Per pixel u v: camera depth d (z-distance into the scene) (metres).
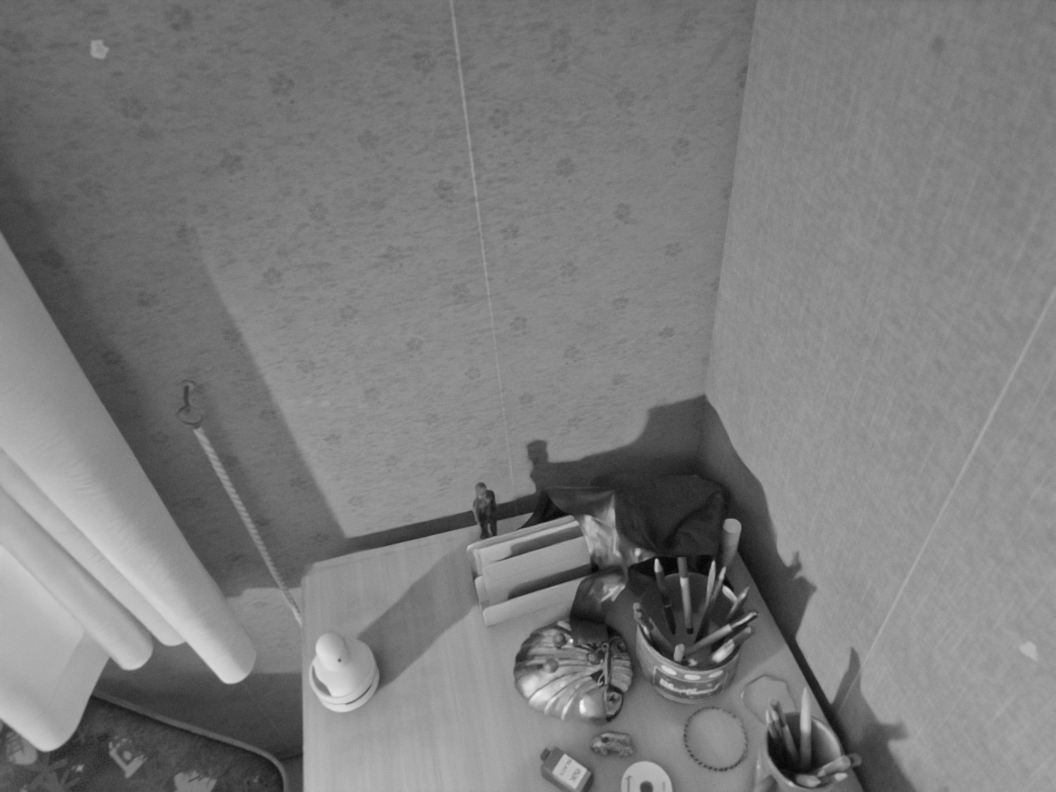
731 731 0.889
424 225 0.820
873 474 0.709
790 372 0.831
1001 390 0.527
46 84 0.647
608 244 0.892
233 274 0.808
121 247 0.760
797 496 0.878
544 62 0.731
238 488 1.023
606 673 0.918
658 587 0.946
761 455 0.955
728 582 1.007
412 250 0.837
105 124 0.679
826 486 0.804
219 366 0.883
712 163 0.850
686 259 0.933
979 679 0.617
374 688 0.943
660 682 0.904
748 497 1.026
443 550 1.102
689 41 0.750
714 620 0.984
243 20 0.649
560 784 0.839
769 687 0.923
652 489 1.050
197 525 1.053
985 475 0.560
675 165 0.841
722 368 1.022
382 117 0.731
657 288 0.954
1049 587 0.521
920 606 0.679
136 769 1.158
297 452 1.003
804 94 0.691
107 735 1.168
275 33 0.661
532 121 0.769
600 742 0.873
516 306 0.923
